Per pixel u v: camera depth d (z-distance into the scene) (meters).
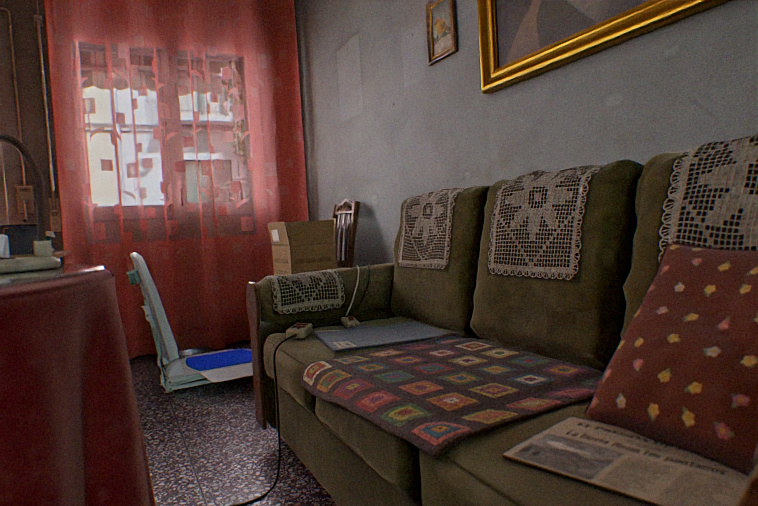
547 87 1.825
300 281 2.004
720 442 0.727
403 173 2.758
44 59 3.397
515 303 1.449
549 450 0.813
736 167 0.966
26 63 3.356
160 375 2.927
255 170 3.765
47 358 0.694
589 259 1.225
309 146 4.001
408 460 0.978
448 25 2.304
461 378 1.216
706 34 1.336
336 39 3.402
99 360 0.846
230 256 3.786
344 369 1.347
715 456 0.746
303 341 1.742
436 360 1.384
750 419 0.703
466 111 2.242
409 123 2.667
